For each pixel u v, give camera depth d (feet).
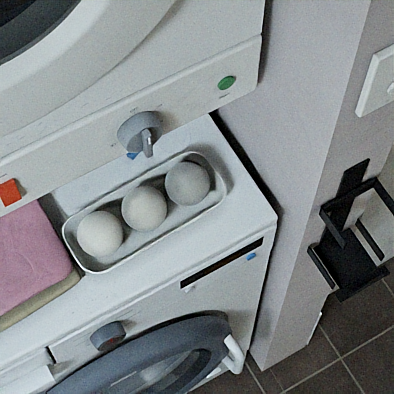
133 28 2.501
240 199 4.118
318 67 3.052
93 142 3.171
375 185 3.933
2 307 3.736
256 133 4.024
